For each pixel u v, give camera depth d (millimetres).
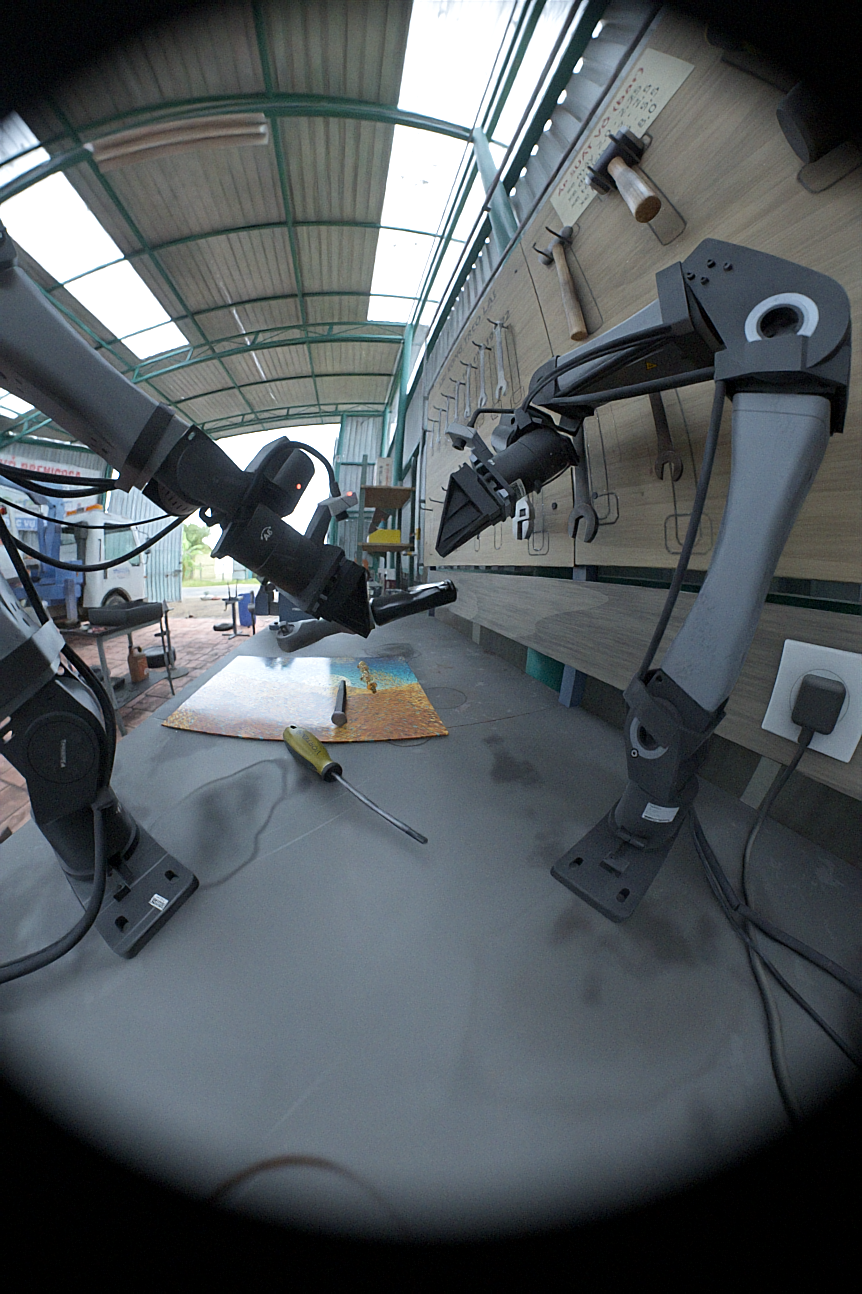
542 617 503
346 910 102
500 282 430
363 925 92
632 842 124
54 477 65
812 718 62
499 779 261
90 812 57
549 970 55
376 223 1043
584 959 56
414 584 2414
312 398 4879
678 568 128
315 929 82
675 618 234
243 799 186
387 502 2047
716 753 229
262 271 1325
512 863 147
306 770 256
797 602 140
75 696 72
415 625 1112
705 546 184
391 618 363
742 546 86
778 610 112
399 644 825
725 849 83
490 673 599
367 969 61
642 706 147
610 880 102
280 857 135
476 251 838
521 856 153
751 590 83
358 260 1519
